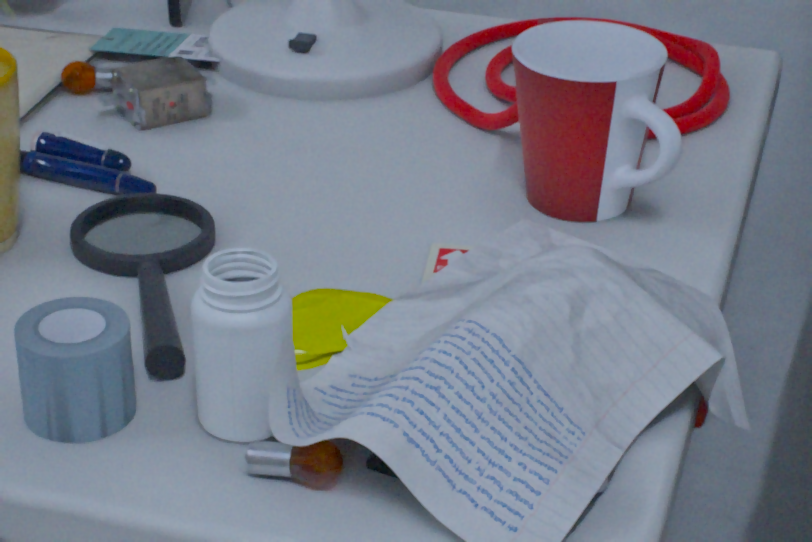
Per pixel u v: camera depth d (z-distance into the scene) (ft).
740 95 3.943
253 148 3.659
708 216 3.424
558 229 3.366
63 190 3.477
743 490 5.043
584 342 2.742
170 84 3.711
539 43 3.415
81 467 2.666
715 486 5.064
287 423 2.661
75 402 2.681
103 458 2.687
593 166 3.306
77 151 3.530
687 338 2.746
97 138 3.690
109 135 3.704
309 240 3.311
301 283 3.169
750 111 3.867
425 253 3.274
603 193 3.351
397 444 2.501
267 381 2.678
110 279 3.170
